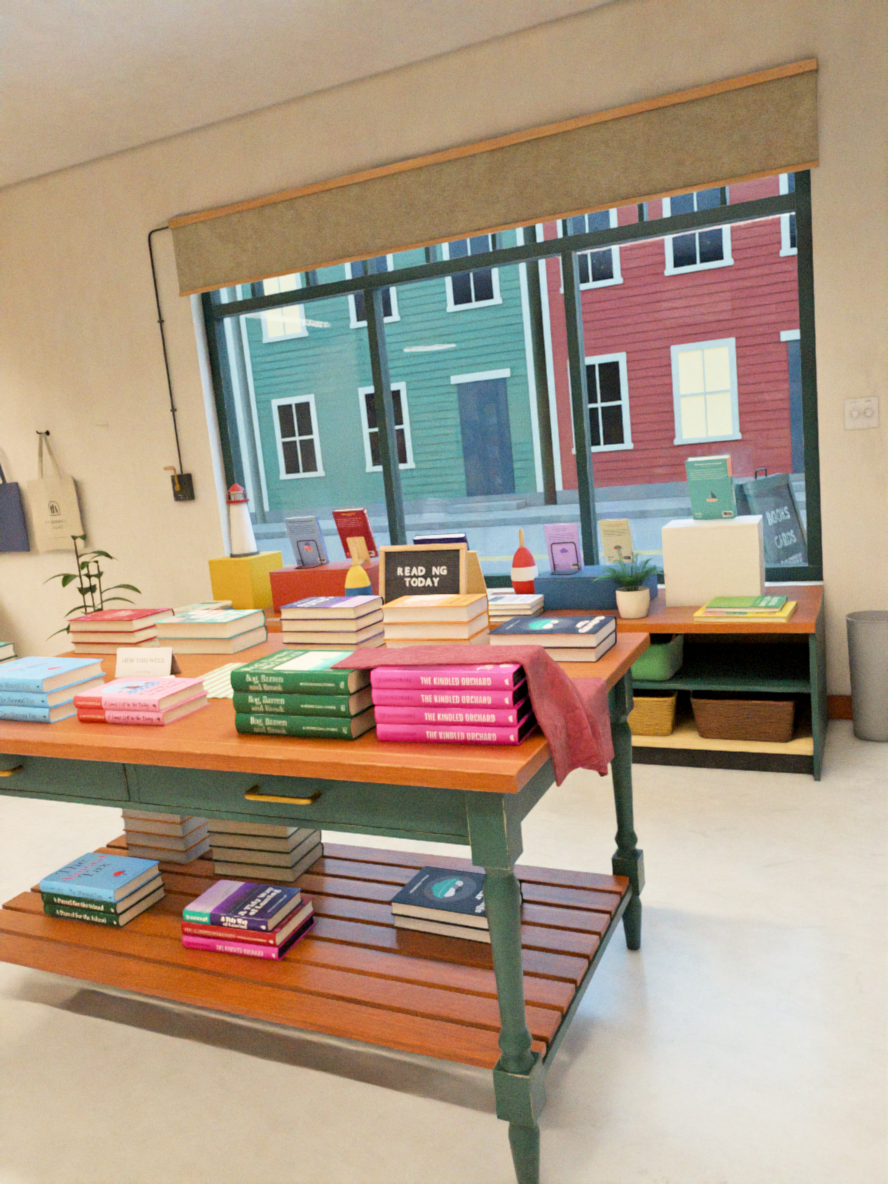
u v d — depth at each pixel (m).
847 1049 1.758
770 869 2.483
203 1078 1.857
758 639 3.679
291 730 1.556
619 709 2.050
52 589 5.332
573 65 3.593
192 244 4.444
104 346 4.838
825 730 3.430
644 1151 1.559
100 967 1.942
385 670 1.472
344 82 3.989
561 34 3.591
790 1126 1.583
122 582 5.092
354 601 2.194
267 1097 1.783
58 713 1.826
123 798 1.716
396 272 4.157
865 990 1.930
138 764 1.683
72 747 1.661
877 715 3.323
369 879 2.227
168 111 4.118
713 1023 1.872
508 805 1.367
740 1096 1.664
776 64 3.302
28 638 5.493
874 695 3.313
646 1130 1.605
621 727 2.068
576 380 3.903
